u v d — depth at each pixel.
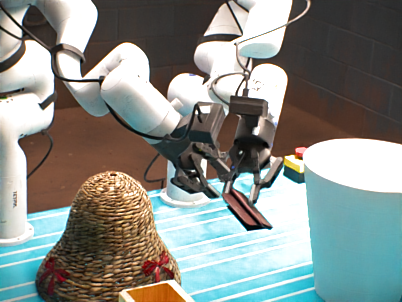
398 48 5.158
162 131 1.591
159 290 1.681
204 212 2.239
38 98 1.996
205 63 2.158
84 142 5.179
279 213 2.261
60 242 1.838
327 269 1.829
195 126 1.555
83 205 1.776
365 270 1.785
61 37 1.659
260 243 2.100
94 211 1.763
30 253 1.985
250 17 2.007
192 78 2.181
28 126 1.968
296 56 5.950
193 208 2.257
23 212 2.026
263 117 1.746
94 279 1.758
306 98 5.920
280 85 1.846
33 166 4.803
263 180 1.754
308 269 1.997
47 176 4.691
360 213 1.724
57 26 1.676
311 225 1.840
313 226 1.828
